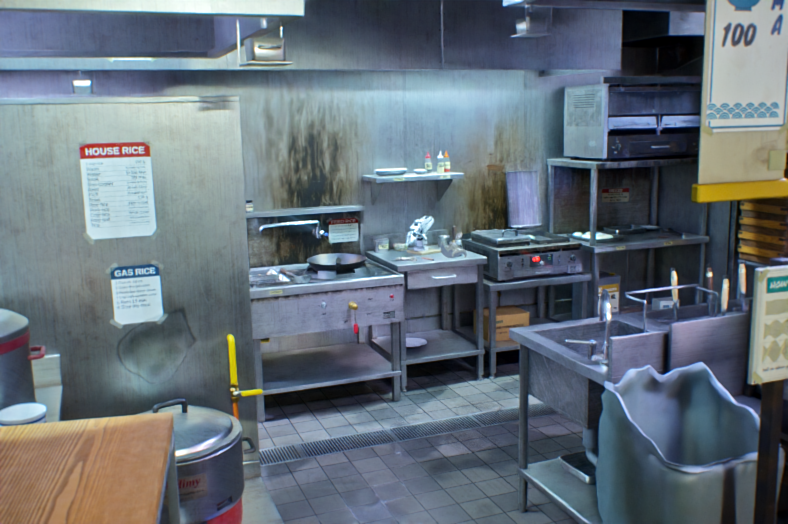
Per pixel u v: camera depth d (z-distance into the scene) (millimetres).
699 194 1764
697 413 2485
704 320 2685
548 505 3407
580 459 3364
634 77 5111
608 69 4698
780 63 1798
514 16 4423
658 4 3222
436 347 5083
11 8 1719
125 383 2600
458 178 5399
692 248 5702
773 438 1859
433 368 5295
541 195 5655
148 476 1547
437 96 5248
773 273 1755
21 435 1761
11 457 1646
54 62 3634
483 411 4506
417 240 5066
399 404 4646
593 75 5649
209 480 2240
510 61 4459
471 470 3760
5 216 2393
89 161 2450
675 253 5874
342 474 3749
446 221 5419
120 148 2476
